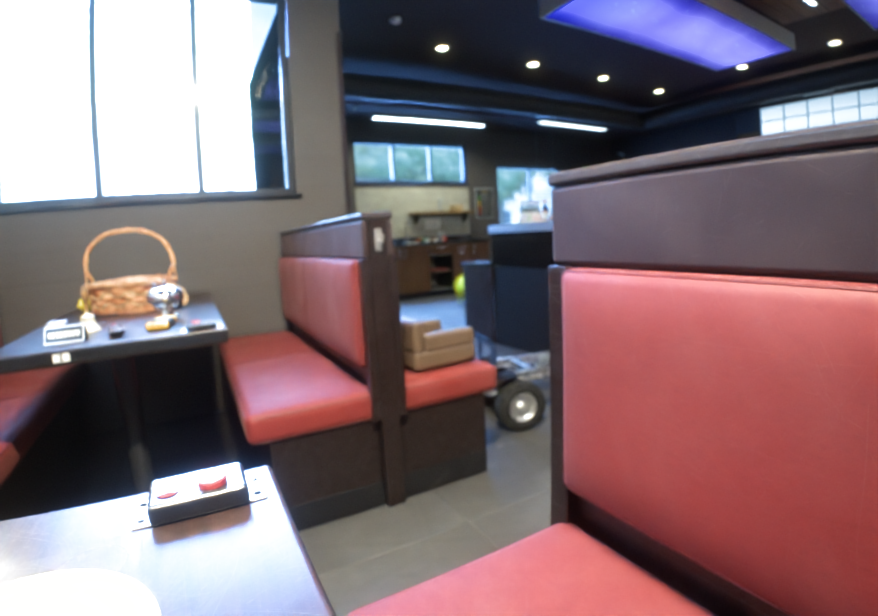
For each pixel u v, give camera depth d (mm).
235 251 2758
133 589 235
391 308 1624
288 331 2867
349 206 3069
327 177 2986
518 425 2274
